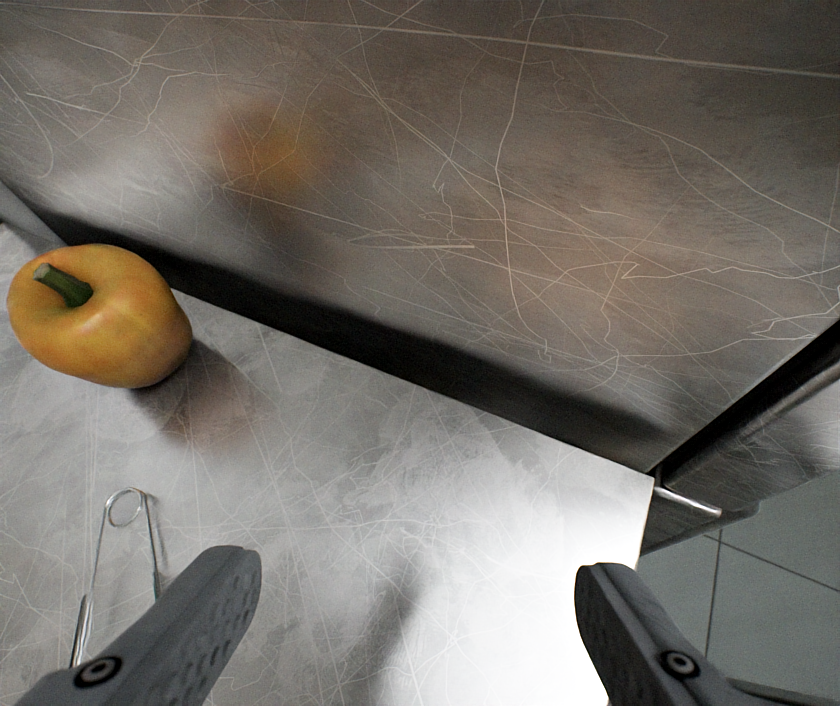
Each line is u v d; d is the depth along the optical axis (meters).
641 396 0.224
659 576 0.981
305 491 0.253
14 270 0.370
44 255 0.241
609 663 0.075
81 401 0.296
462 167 0.159
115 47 0.188
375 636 0.213
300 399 0.286
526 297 0.201
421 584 0.224
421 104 0.146
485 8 0.116
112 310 0.230
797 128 0.107
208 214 0.268
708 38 0.101
